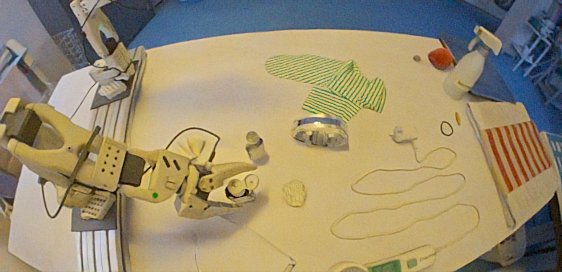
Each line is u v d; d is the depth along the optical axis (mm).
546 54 2897
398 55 555
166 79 496
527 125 393
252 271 287
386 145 403
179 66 520
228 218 331
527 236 789
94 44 292
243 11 2248
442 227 310
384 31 2096
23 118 99
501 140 373
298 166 381
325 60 524
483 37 316
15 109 96
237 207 289
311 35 586
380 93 453
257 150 355
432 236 304
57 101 475
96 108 402
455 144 403
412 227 317
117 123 387
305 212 339
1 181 361
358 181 363
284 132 417
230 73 501
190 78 495
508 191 301
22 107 107
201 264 288
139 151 200
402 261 262
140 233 305
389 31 2106
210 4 2394
